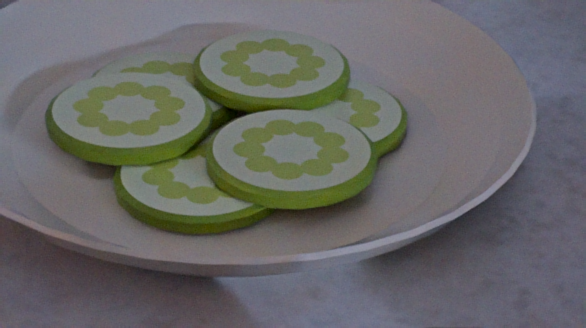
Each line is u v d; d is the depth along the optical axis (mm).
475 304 387
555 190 432
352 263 400
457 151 434
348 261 376
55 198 412
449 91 458
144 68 462
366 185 410
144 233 400
